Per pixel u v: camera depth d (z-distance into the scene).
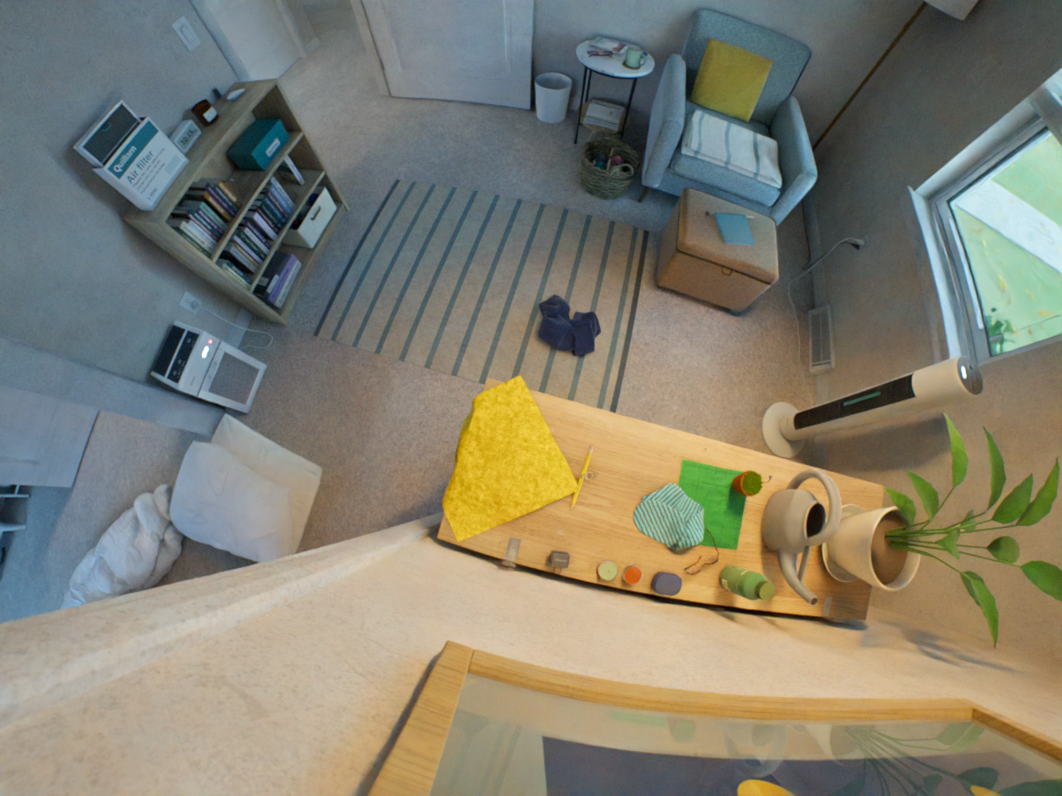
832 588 0.634
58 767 0.058
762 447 1.517
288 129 1.328
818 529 0.591
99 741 0.074
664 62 1.656
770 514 0.664
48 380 0.709
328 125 2.176
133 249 0.973
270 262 1.569
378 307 1.719
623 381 1.612
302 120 2.219
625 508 0.707
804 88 1.454
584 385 1.603
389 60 1.922
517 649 0.327
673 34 1.480
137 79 0.747
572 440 0.748
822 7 1.055
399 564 0.498
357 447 1.534
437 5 1.522
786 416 1.467
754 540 0.678
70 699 0.081
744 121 1.569
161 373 1.141
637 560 0.676
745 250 1.346
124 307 1.000
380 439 1.544
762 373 1.619
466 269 1.772
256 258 1.380
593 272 1.764
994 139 0.714
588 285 1.743
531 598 0.524
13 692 0.063
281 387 1.612
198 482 1.154
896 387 0.859
